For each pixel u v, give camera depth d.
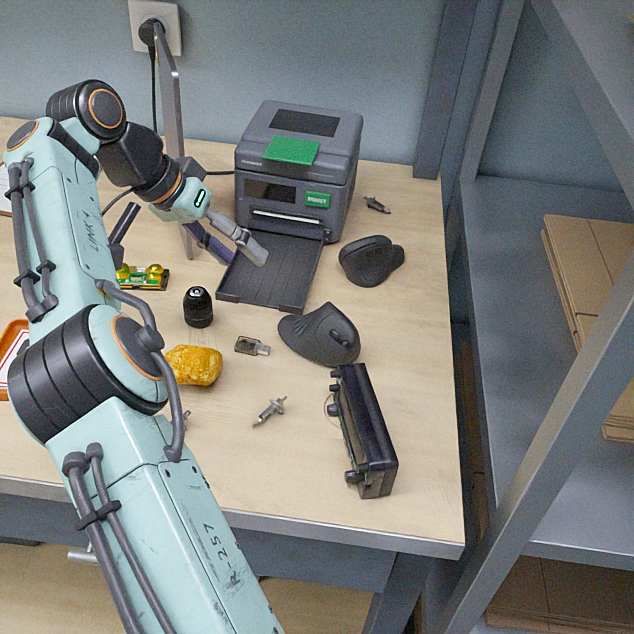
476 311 0.858
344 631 1.120
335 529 0.609
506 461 0.676
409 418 0.711
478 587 0.681
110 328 0.311
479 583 0.675
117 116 0.483
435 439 0.691
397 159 1.161
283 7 1.004
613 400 0.457
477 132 1.065
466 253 0.970
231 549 0.304
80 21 1.060
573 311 0.839
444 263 0.936
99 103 0.470
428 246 0.966
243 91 1.108
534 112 1.069
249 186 0.906
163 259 0.897
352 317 0.832
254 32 1.037
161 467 0.292
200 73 1.096
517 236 1.003
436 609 0.924
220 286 0.843
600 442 0.704
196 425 0.683
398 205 1.049
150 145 0.520
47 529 0.719
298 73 1.074
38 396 0.299
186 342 0.776
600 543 0.611
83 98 0.465
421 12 0.984
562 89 1.038
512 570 0.949
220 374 0.741
